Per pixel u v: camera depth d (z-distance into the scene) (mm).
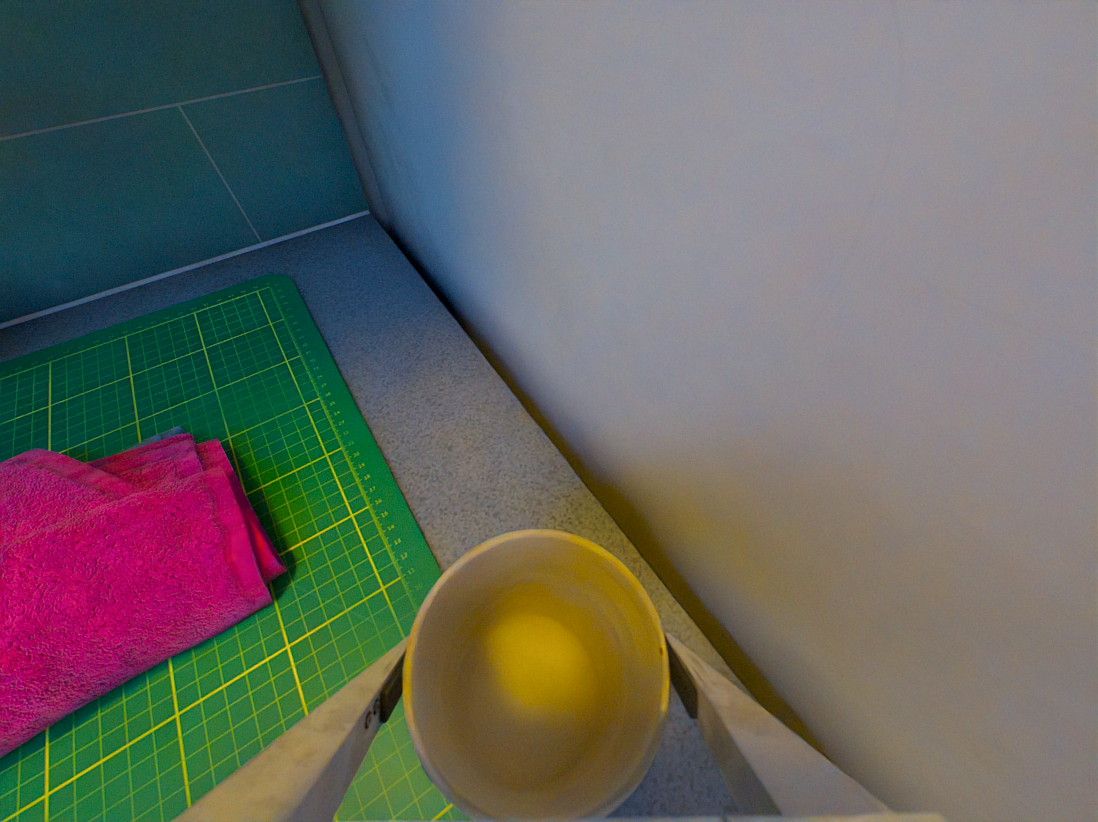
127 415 302
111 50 294
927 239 85
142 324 355
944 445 100
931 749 149
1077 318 73
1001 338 82
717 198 120
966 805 147
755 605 203
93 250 358
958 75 71
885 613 138
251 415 302
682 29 106
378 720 114
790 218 106
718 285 134
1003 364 84
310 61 355
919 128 78
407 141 313
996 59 67
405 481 275
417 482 275
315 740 94
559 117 160
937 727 142
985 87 69
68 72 291
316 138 392
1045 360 78
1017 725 117
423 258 432
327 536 251
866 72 81
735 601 217
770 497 159
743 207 115
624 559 247
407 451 288
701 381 161
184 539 208
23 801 184
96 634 186
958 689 128
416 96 262
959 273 83
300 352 337
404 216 419
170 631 202
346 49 333
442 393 317
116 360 332
